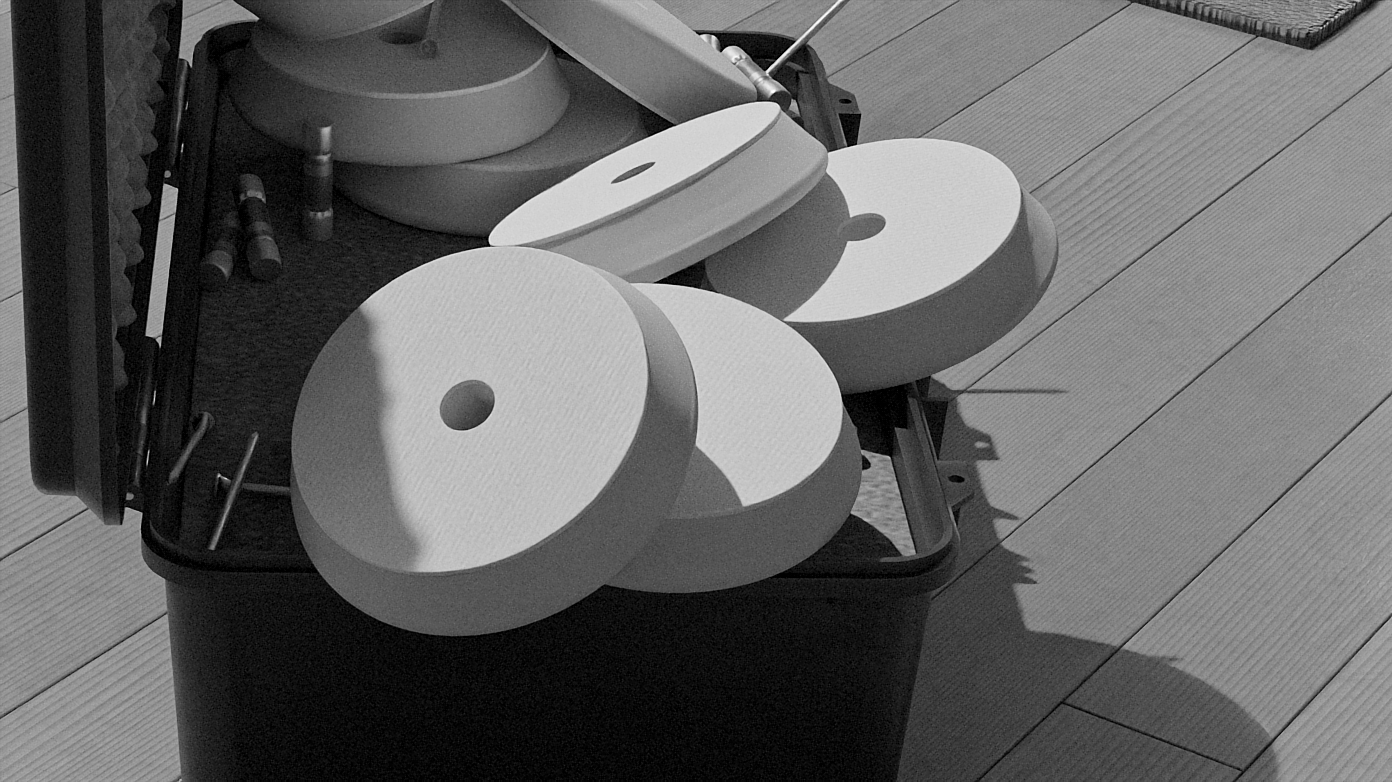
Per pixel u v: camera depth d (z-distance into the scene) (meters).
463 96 1.522
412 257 1.518
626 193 1.418
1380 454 1.687
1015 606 1.545
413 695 1.291
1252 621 1.545
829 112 1.625
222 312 1.462
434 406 1.233
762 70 1.657
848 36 2.109
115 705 1.434
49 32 1.160
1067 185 1.939
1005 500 1.627
